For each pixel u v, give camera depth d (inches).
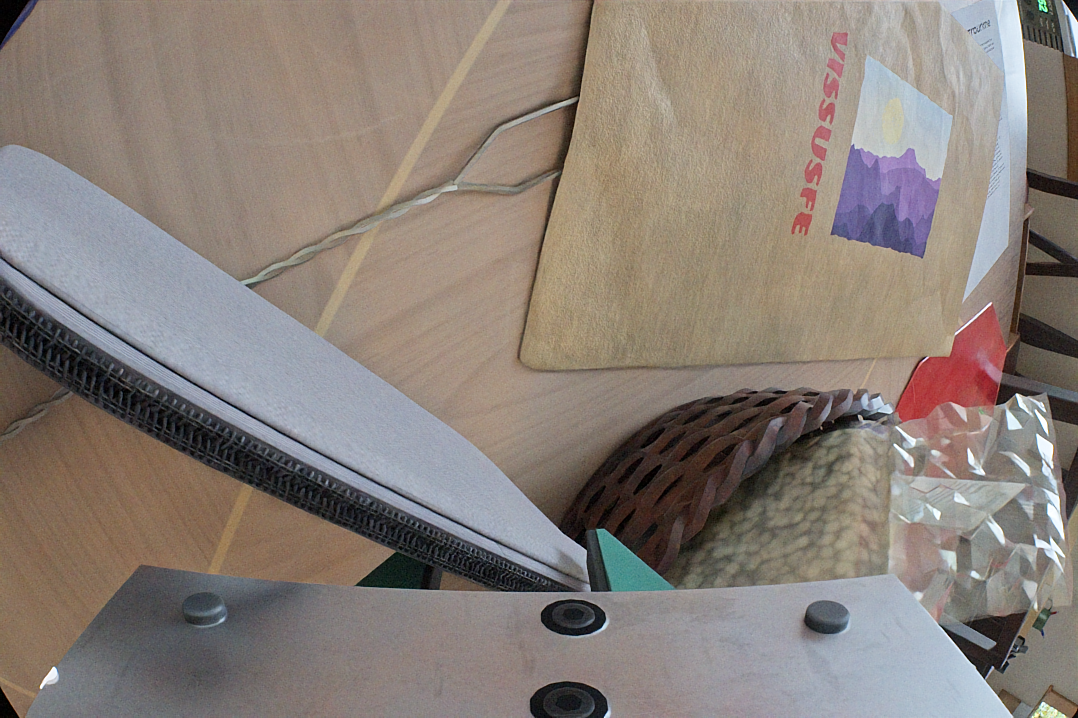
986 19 15.56
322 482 4.13
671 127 10.19
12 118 5.18
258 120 6.99
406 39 7.58
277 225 7.57
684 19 9.63
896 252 15.64
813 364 15.08
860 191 13.82
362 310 8.58
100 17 5.41
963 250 18.24
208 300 5.38
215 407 3.62
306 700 2.66
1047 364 66.20
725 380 13.33
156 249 5.44
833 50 11.81
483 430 10.37
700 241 11.49
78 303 3.04
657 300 11.40
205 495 8.17
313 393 5.37
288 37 6.80
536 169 9.26
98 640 2.78
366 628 3.24
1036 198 59.58
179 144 6.58
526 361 10.28
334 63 7.22
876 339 16.42
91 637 2.79
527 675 2.94
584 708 2.69
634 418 12.19
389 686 2.81
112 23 5.54
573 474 11.82
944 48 14.29
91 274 3.28
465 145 8.55
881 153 13.87
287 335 6.43
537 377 10.59
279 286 7.85
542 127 9.07
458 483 6.38
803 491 9.90
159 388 3.31
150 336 3.44
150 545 7.91
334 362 7.03
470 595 3.59
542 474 11.40
